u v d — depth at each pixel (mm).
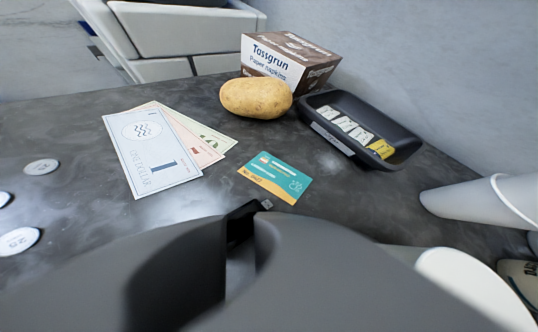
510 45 171
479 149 241
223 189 157
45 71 812
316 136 232
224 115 220
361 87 308
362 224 164
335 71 325
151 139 171
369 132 258
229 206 148
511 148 217
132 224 125
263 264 55
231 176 167
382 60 258
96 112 181
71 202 126
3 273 98
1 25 631
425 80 236
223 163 174
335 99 275
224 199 151
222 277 67
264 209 144
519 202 124
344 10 253
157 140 172
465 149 253
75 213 122
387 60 254
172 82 240
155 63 273
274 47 200
